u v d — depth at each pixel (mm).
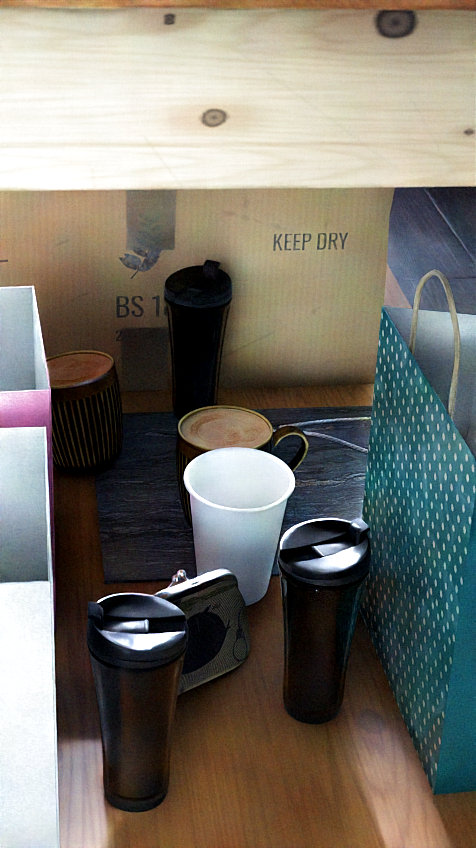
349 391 1585
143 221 1474
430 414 1015
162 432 1485
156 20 629
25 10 620
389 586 1142
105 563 1280
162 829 1010
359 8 592
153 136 654
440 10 643
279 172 670
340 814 1029
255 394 1570
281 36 640
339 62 649
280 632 1209
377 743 1095
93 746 1081
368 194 1493
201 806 1031
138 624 975
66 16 624
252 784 1052
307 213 1494
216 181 668
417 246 2620
